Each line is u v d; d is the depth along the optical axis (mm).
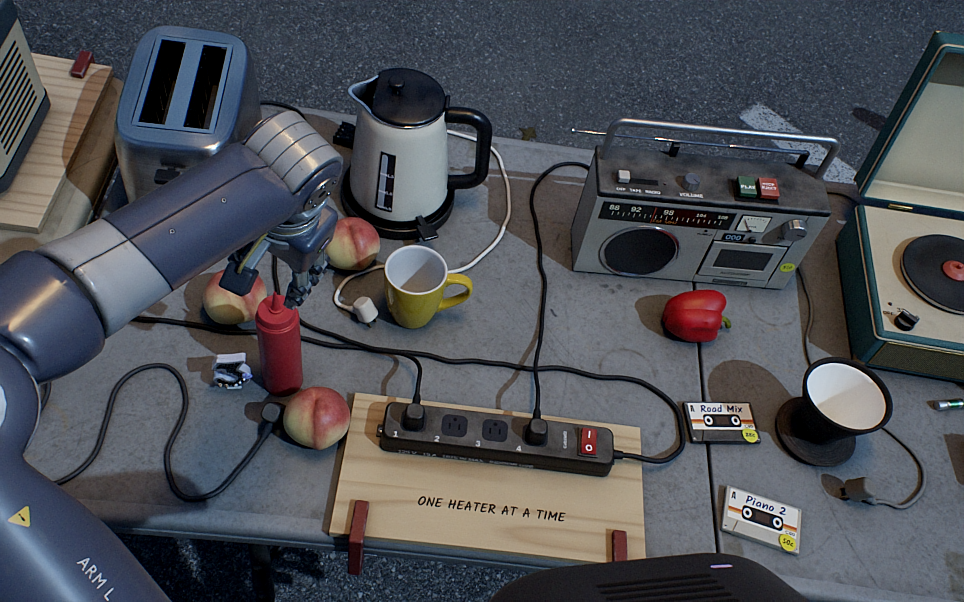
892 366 1430
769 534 1253
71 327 608
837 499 1312
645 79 2942
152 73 1344
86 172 1470
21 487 570
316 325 1361
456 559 1214
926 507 1325
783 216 1376
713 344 1439
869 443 1373
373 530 1177
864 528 1292
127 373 1277
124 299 640
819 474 1331
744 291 1510
